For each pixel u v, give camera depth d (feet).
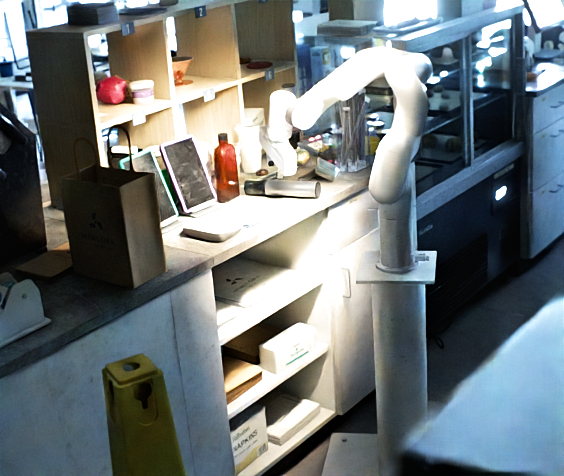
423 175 12.305
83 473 7.439
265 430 9.760
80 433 7.348
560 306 2.105
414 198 10.995
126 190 7.476
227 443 8.877
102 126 9.133
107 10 9.182
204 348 8.388
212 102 10.961
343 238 9.934
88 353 7.288
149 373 6.277
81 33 8.764
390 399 9.141
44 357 6.939
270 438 9.987
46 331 7.060
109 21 9.224
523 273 14.518
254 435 9.599
